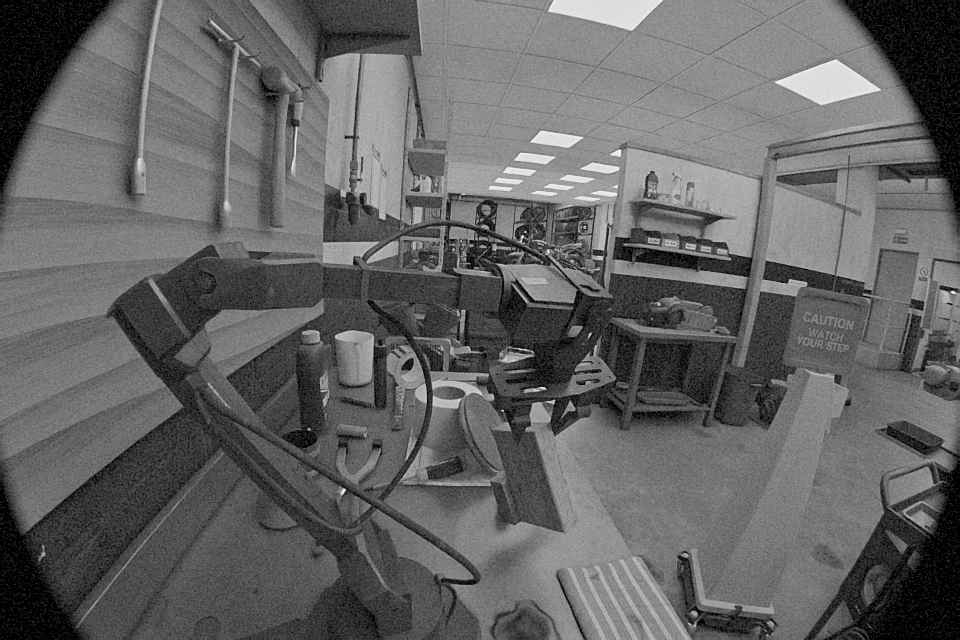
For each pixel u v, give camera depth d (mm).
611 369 3028
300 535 501
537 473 455
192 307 174
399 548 505
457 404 765
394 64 2009
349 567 276
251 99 544
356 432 791
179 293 169
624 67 2386
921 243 4597
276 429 773
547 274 313
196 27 352
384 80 1779
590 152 4952
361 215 1616
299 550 473
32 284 207
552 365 385
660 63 2215
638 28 1838
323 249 1117
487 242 12533
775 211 2883
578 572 469
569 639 373
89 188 258
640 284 2943
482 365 1868
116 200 299
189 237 443
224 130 485
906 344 5007
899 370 5115
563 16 1851
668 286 2971
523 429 425
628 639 364
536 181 7739
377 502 191
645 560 1468
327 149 1045
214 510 507
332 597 330
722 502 1853
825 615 708
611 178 6517
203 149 442
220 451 552
